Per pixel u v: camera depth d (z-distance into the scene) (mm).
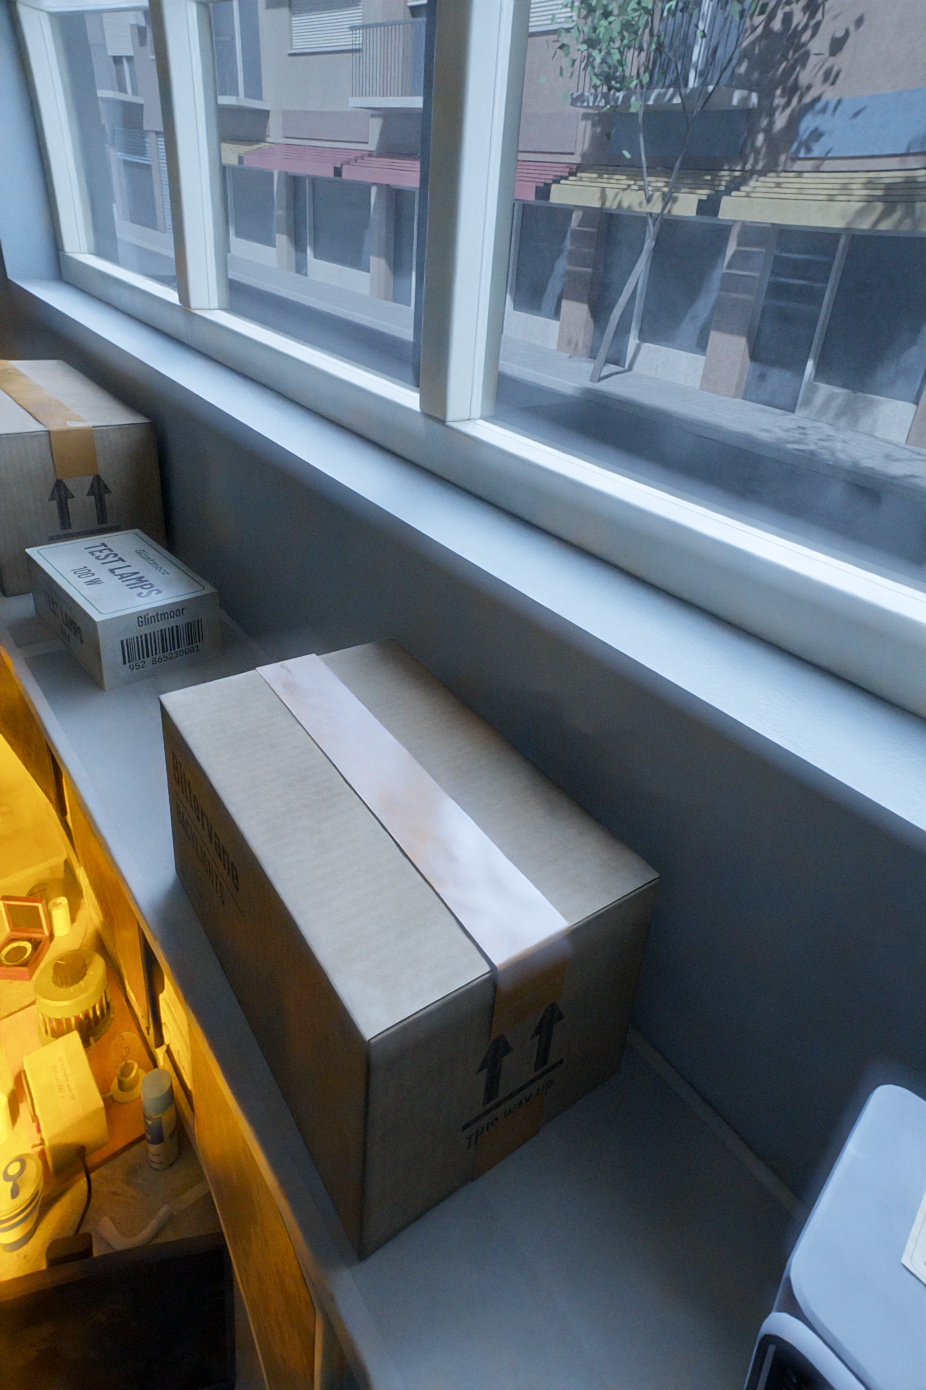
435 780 499
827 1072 427
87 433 961
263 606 899
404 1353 384
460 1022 381
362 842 446
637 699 477
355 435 836
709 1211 447
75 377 1157
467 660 607
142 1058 1771
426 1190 422
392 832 453
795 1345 244
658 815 483
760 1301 417
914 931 373
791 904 422
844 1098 423
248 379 1006
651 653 479
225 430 878
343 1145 397
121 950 1178
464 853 444
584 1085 486
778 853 422
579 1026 453
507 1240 426
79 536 999
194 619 862
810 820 403
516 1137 456
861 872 387
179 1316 1172
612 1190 451
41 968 1967
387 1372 378
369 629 718
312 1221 425
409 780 494
